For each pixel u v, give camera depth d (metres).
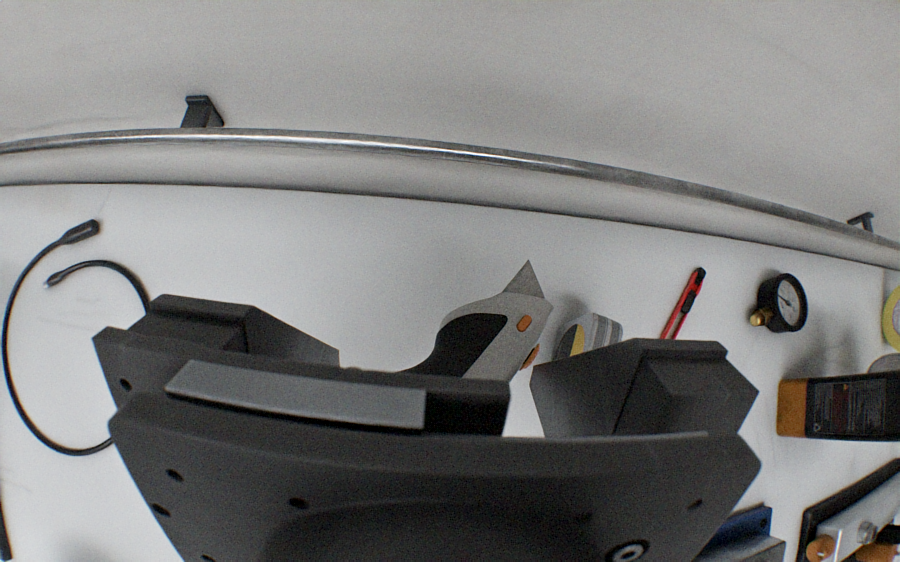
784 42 0.133
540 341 0.311
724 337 0.344
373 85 0.194
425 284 0.307
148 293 0.264
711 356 0.082
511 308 0.176
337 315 0.289
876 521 0.272
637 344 0.083
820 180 0.245
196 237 0.283
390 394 0.056
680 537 0.054
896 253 0.385
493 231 0.328
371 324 0.292
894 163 0.195
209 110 0.196
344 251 0.302
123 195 0.278
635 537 0.052
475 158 0.204
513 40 0.162
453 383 0.060
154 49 0.148
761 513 0.289
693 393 0.068
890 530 0.256
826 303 0.388
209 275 0.278
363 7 0.143
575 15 0.145
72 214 0.263
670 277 0.349
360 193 0.326
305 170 0.286
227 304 0.076
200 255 0.280
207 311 0.072
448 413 0.060
